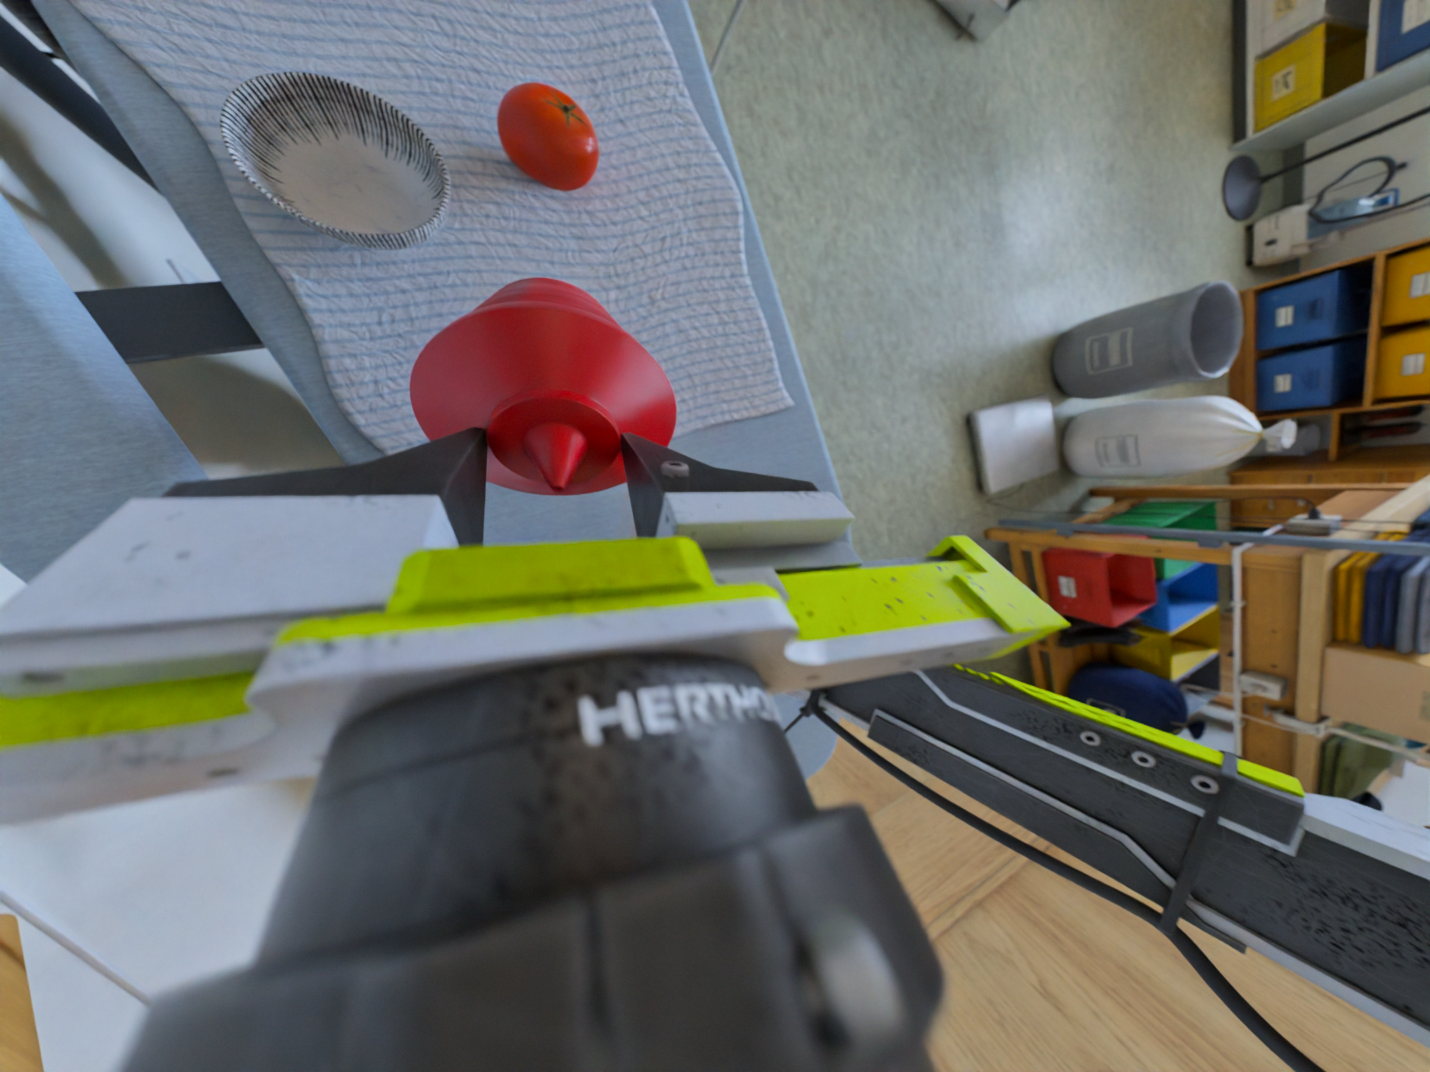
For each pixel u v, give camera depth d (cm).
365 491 7.3
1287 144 223.0
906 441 166.8
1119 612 173.1
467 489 9.4
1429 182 203.0
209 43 25.2
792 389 42.9
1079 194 180.1
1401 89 191.0
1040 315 182.8
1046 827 17.4
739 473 10.3
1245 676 131.2
